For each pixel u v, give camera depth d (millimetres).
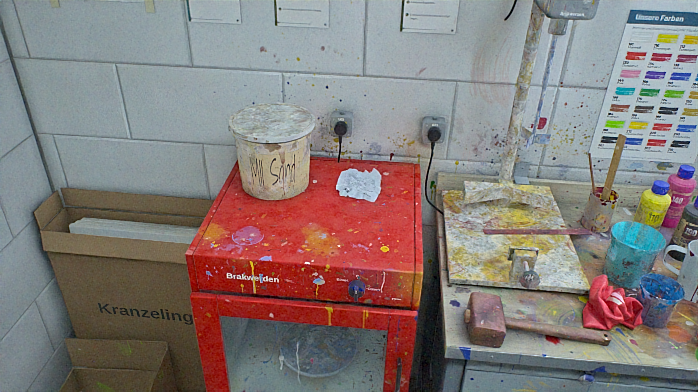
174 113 1706
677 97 1518
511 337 1237
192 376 2108
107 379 1990
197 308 1369
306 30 1526
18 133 1717
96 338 2056
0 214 1663
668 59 1466
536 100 1567
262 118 1488
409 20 1479
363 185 1556
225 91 1649
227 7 1510
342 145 1706
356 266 1278
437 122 1586
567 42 1475
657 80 1499
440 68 1545
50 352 1968
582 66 1502
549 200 1532
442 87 1574
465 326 1263
